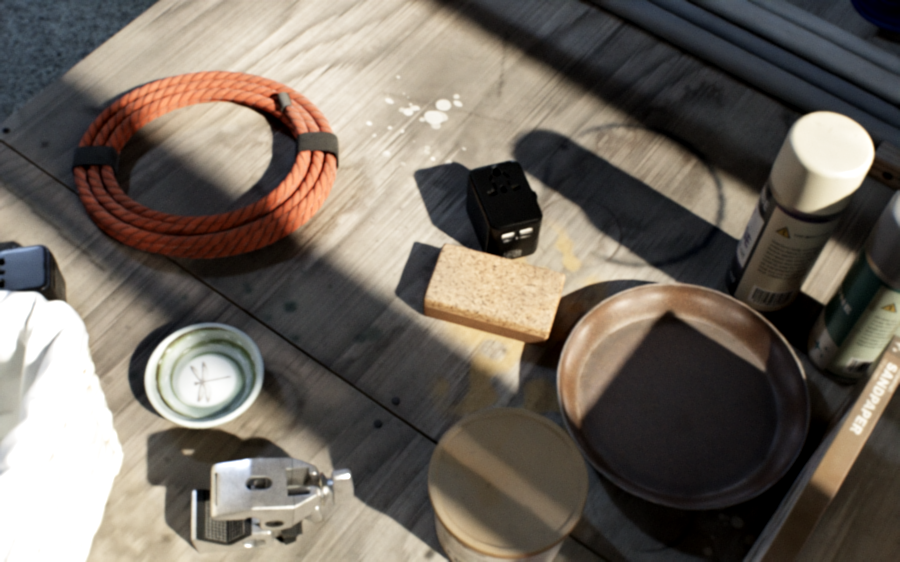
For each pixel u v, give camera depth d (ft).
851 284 2.713
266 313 3.045
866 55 3.603
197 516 2.604
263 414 2.876
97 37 8.127
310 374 2.945
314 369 2.954
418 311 3.064
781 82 3.481
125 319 3.021
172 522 2.706
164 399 2.842
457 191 3.299
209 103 3.463
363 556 2.674
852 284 2.708
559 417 2.897
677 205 3.296
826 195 2.597
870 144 2.589
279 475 2.506
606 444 2.839
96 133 3.304
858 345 2.811
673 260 3.185
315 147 3.227
